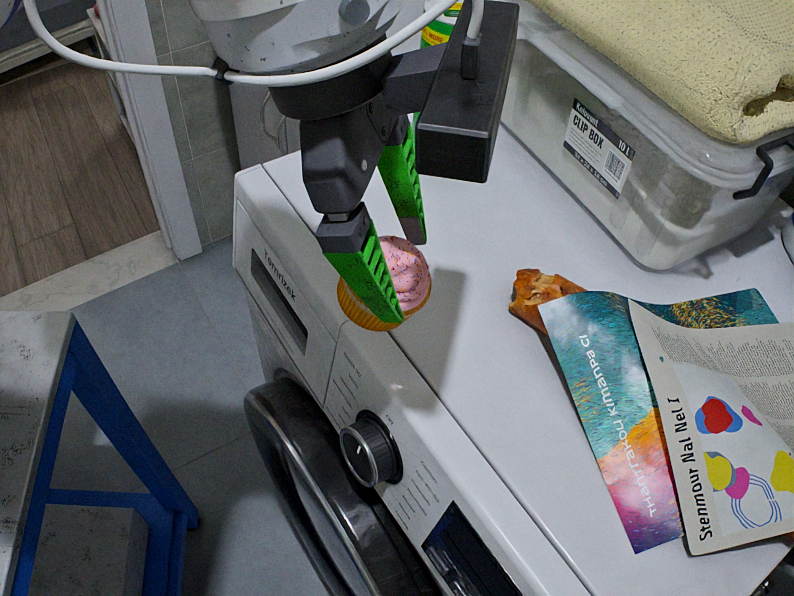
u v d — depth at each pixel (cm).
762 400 48.6
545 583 39.6
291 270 58.4
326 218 31.1
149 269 164.2
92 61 23.2
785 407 48.7
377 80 27.6
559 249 59.6
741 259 60.5
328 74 23.1
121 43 113.5
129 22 111.3
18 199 179.6
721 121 42.8
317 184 28.9
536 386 49.8
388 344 51.6
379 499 59.1
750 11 49.5
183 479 128.3
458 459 45.4
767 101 44.2
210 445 133.9
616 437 45.7
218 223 167.4
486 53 26.5
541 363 51.2
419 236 41.5
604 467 45.1
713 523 40.3
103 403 75.1
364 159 30.1
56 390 60.5
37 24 21.1
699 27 43.8
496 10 29.4
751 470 40.9
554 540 41.7
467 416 47.8
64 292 157.2
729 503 40.5
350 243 30.1
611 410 46.5
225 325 154.6
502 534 41.9
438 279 56.3
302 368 64.0
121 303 156.8
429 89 24.9
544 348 52.2
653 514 42.5
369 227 32.3
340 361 55.1
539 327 52.2
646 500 43.0
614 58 49.0
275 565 118.2
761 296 57.3
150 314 155.3
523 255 58.8
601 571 40.2
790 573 73.1
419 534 52.5
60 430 61.2
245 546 120.2
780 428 45.8
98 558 93.0
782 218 65.4
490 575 43.8
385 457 50.8
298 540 121.9
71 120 206.1
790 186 69.1
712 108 42.7
